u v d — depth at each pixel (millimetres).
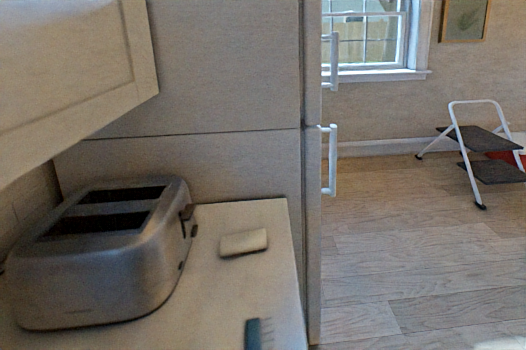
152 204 358
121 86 328
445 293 771
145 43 398
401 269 850
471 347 640
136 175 487
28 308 281
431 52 1492
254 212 475
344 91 1498
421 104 1563
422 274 831
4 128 184
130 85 348
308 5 444
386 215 1094
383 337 665
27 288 276
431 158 1555
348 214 1105
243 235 401
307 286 593
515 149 1174
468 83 1560
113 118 306
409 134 1604
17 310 284
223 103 470
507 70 1564
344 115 1533
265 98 476
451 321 697
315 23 452
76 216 339
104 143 467
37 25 215
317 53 465
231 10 434
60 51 238
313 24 452
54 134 221
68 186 480
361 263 874
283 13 443
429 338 661
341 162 1531
